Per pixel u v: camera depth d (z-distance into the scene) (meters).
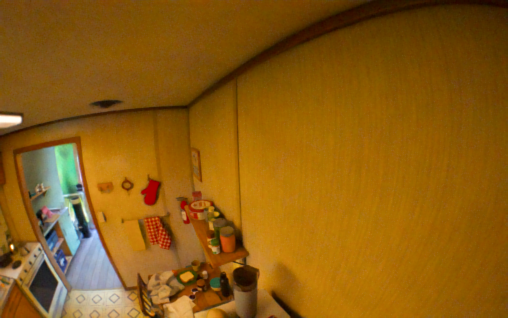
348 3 0.215
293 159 0.488
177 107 1.716
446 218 0.147
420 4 0.109
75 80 0.435
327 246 0.394
